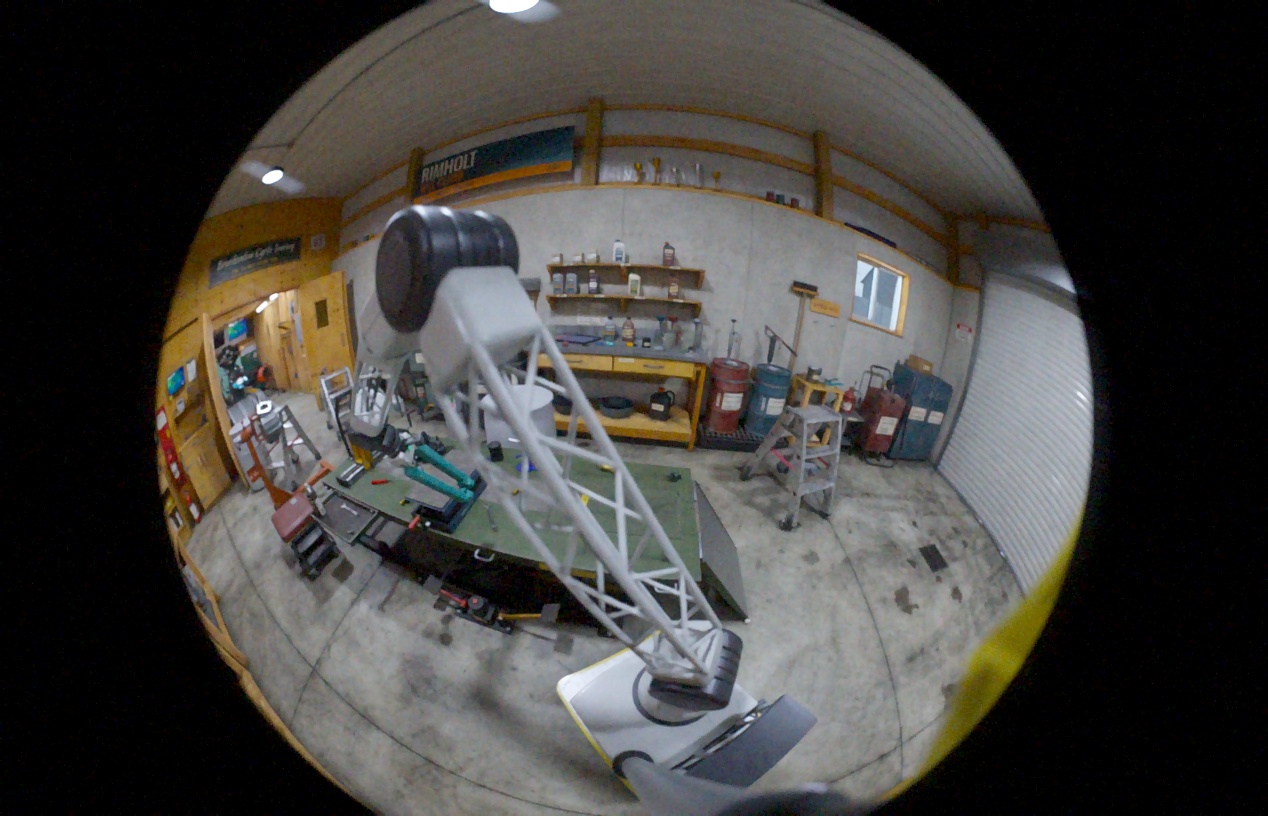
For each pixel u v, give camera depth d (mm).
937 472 2258
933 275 1847
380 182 2178
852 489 2137
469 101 1302
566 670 956
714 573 1013
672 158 2093
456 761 398
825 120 1226
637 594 250
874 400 2320
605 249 2475
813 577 1382
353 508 1030
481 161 2042
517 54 763
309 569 887
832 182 1765
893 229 1900
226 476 935
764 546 1657
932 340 2214
